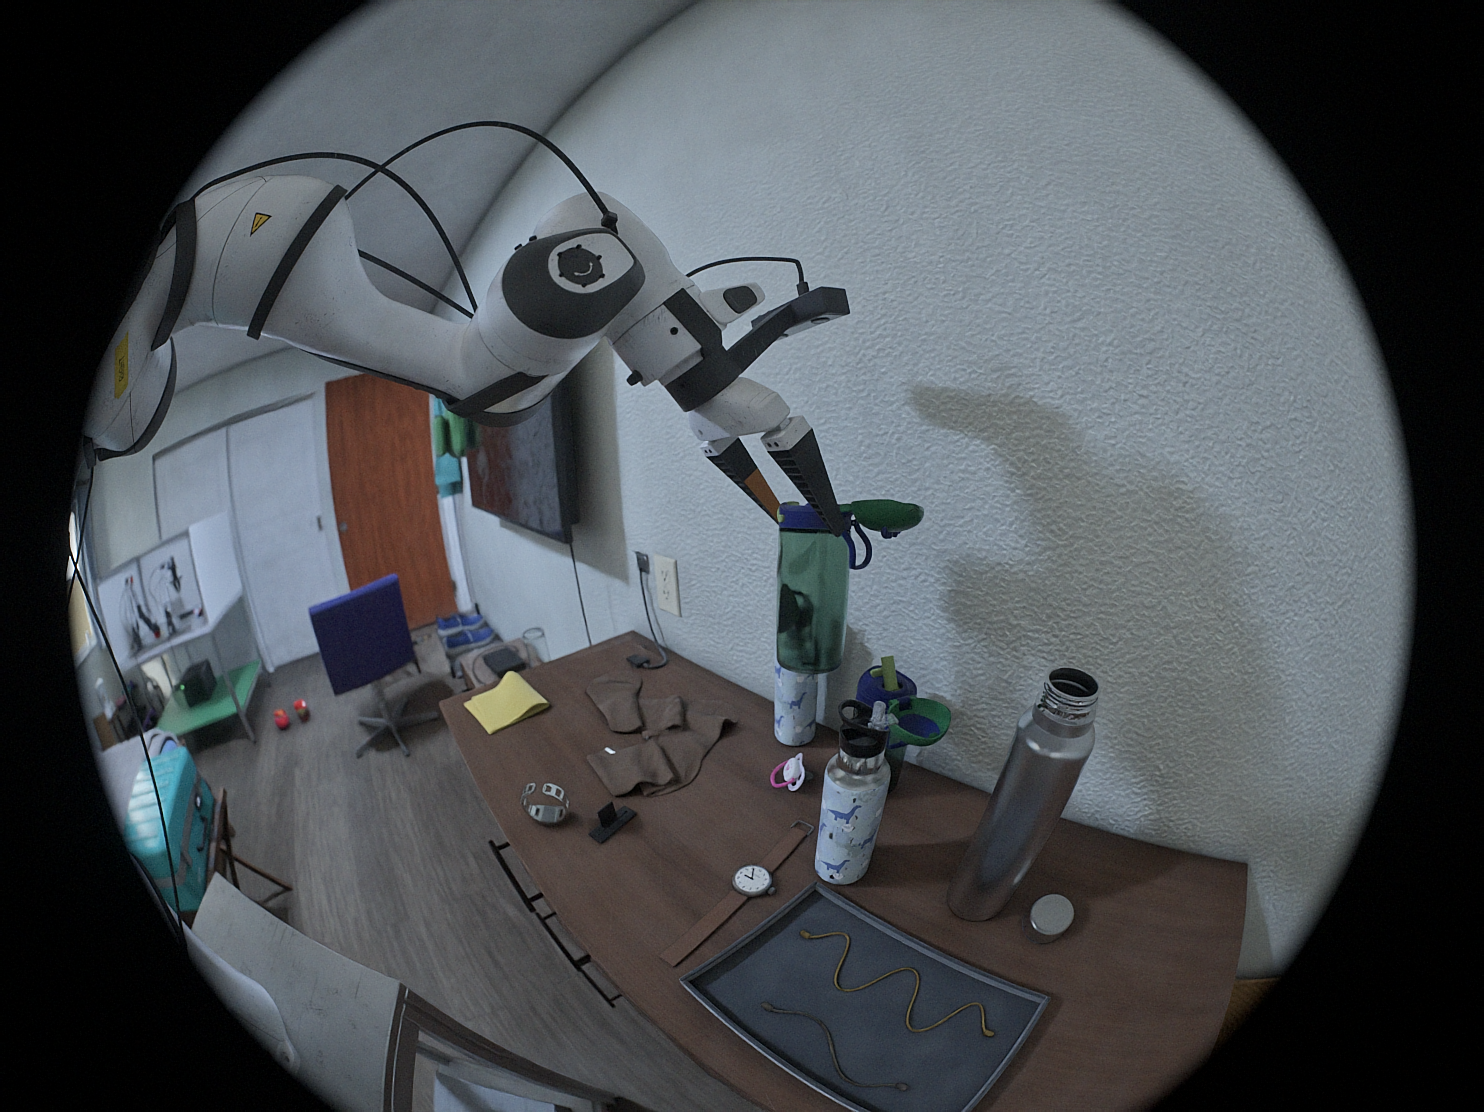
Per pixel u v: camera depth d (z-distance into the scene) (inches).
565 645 56.54
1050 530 15.76
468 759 23.10
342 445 90.53
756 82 16.89
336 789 51.02
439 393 11.68
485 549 78.85
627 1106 16.99
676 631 36.50
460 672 71.75
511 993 28.24
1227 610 9.93
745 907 15.17
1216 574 10.24
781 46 14.30
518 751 24.47
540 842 17.93
